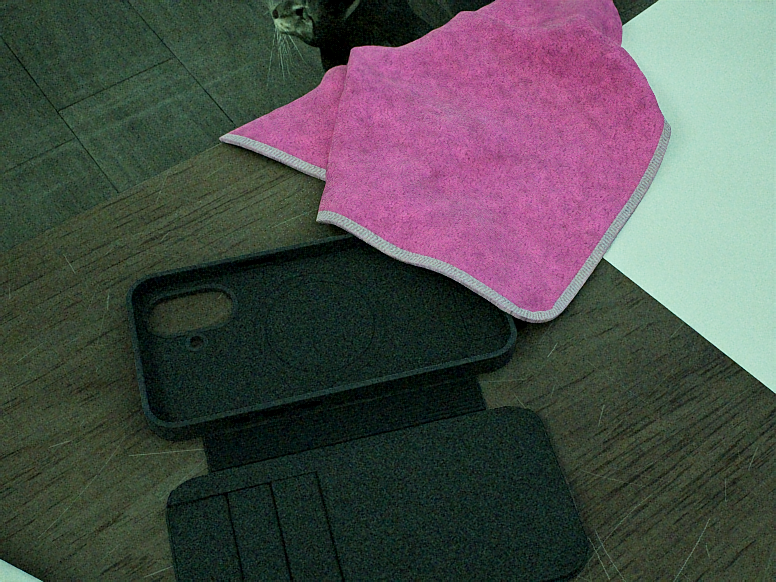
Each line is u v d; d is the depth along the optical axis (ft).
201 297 1.609
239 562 1.377
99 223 1.683
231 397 1.506
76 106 5.159
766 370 1.545
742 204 1.710
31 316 1.588
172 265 1.640
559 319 1.591
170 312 1.594
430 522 1.402
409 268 1.628
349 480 1.433
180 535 1.396
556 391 1.525
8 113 5.132
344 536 1.391
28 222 4.777
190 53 5.357
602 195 1.707
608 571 1.383
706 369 1.546
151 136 5.057
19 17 5.493
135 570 1.379
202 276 1.612
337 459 1.450
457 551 1.381
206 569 1.372
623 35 1.916
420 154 1.711
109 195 4.863
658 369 1.546
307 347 1.551
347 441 1.477
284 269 1.626
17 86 5.229
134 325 1.536
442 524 1.401
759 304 1.607
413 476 1.437
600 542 1.404
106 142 5.035
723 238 1.673
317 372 1.529
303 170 1.732
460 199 1.687
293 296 1.599
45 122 5.102
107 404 1.510
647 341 1.571
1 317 1.587
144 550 1.394
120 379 1.532
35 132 5.067
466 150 1.725
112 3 5.553
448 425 1.486
